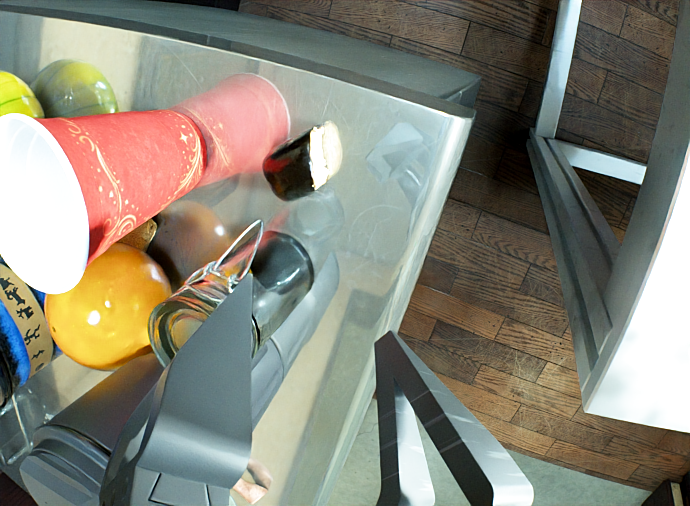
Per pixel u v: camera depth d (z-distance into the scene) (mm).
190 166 243
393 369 165
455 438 132
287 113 237
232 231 274
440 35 919
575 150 787
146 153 206
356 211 244
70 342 233
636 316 184
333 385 291
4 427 525
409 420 158
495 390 1173
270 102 238
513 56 887
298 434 318
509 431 1205
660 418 195
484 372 1164
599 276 265
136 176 197
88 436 173
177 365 91
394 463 148
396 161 228
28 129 181
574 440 1151
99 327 232
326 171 239
